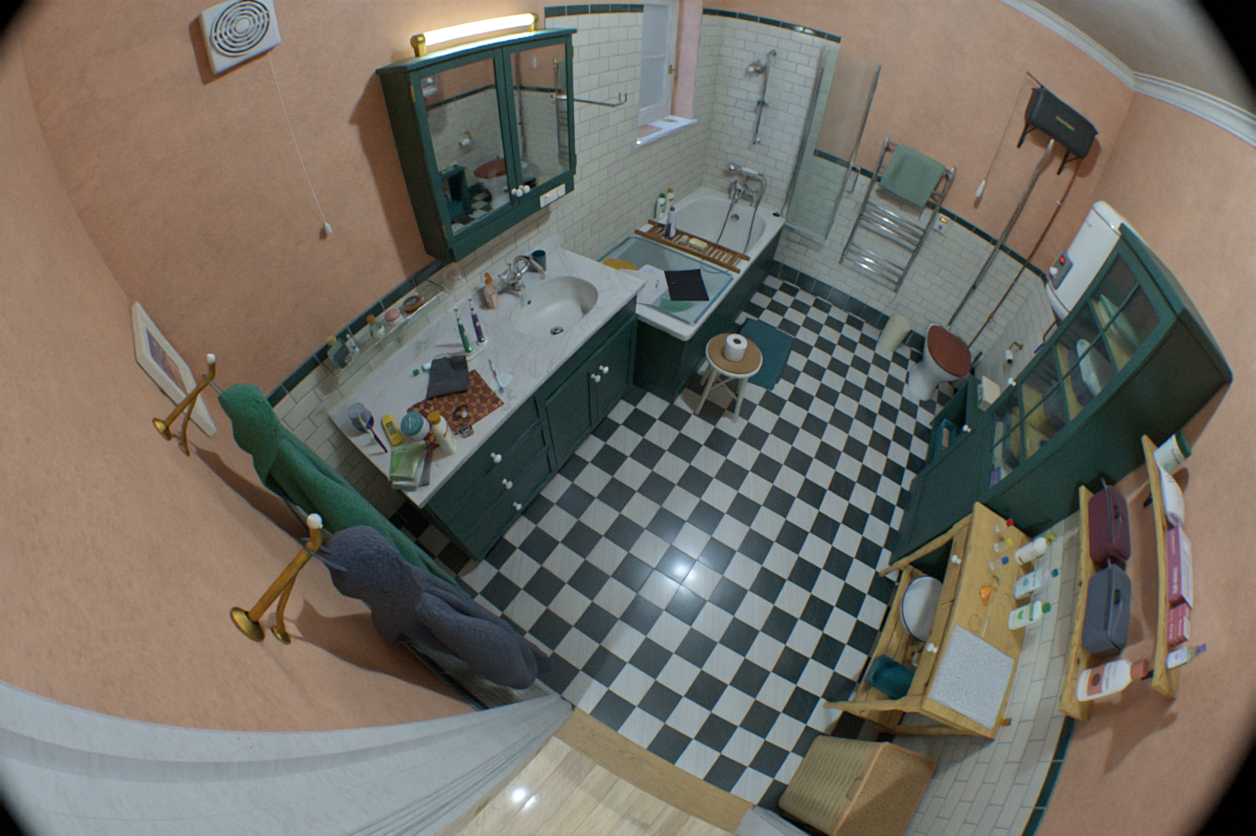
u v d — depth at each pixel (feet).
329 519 2.417
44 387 0.478
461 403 4.965
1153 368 1.778
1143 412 2.044
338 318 4.102
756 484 7.513
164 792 0.191
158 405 1.531
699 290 7.587
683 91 7.617
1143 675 1.013
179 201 1.954
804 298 10.586
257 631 0.965
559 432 6.496
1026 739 2.097
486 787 1.240
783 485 7.496
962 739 3.057
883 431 8.190
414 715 1.483
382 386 5.063
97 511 0.553
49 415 0.472
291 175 2.774
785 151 8.331
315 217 3.240
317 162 2.923
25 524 0.244
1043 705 2.189
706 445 7.976
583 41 4.493
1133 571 1.867
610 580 6.534
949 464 6.077
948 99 5.132
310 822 0.397
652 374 8.213
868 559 6.617
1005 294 6.917
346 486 2.694
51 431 0.461
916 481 7.187
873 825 2.729
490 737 1.706
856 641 5.797
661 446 7.955
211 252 2.462
